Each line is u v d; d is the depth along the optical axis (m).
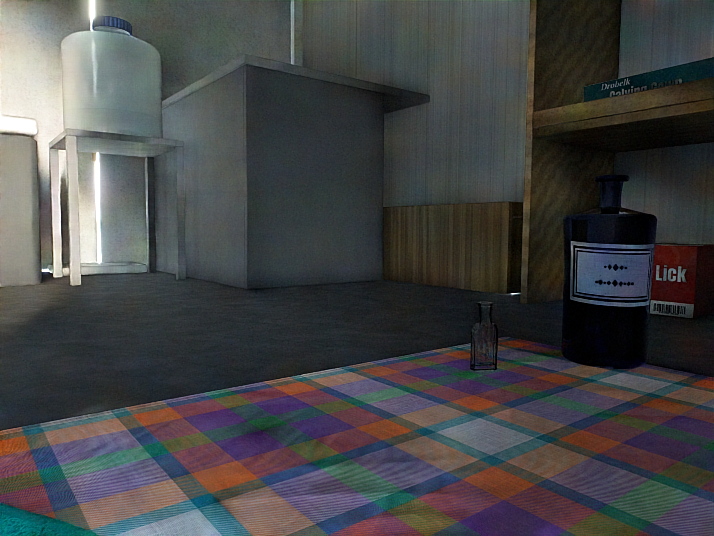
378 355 0.699
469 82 1.767
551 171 1.222
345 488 0.338
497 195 1.695
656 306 1.063
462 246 1.488
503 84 1.661
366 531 0.290
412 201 2.004
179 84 2.237
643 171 1.339
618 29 1.361
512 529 0.293
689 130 1.075
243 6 2.387
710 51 1.213
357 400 0.512
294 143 1.510
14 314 1.004
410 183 2.009
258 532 0.288
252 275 1.457
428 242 1.592
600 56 1.317
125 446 0.400
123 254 2.145
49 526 0.271
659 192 1.311
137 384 0.561
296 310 1.081
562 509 0.314
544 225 1.218
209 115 1.608
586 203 1.322
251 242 1.449
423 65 1.931
